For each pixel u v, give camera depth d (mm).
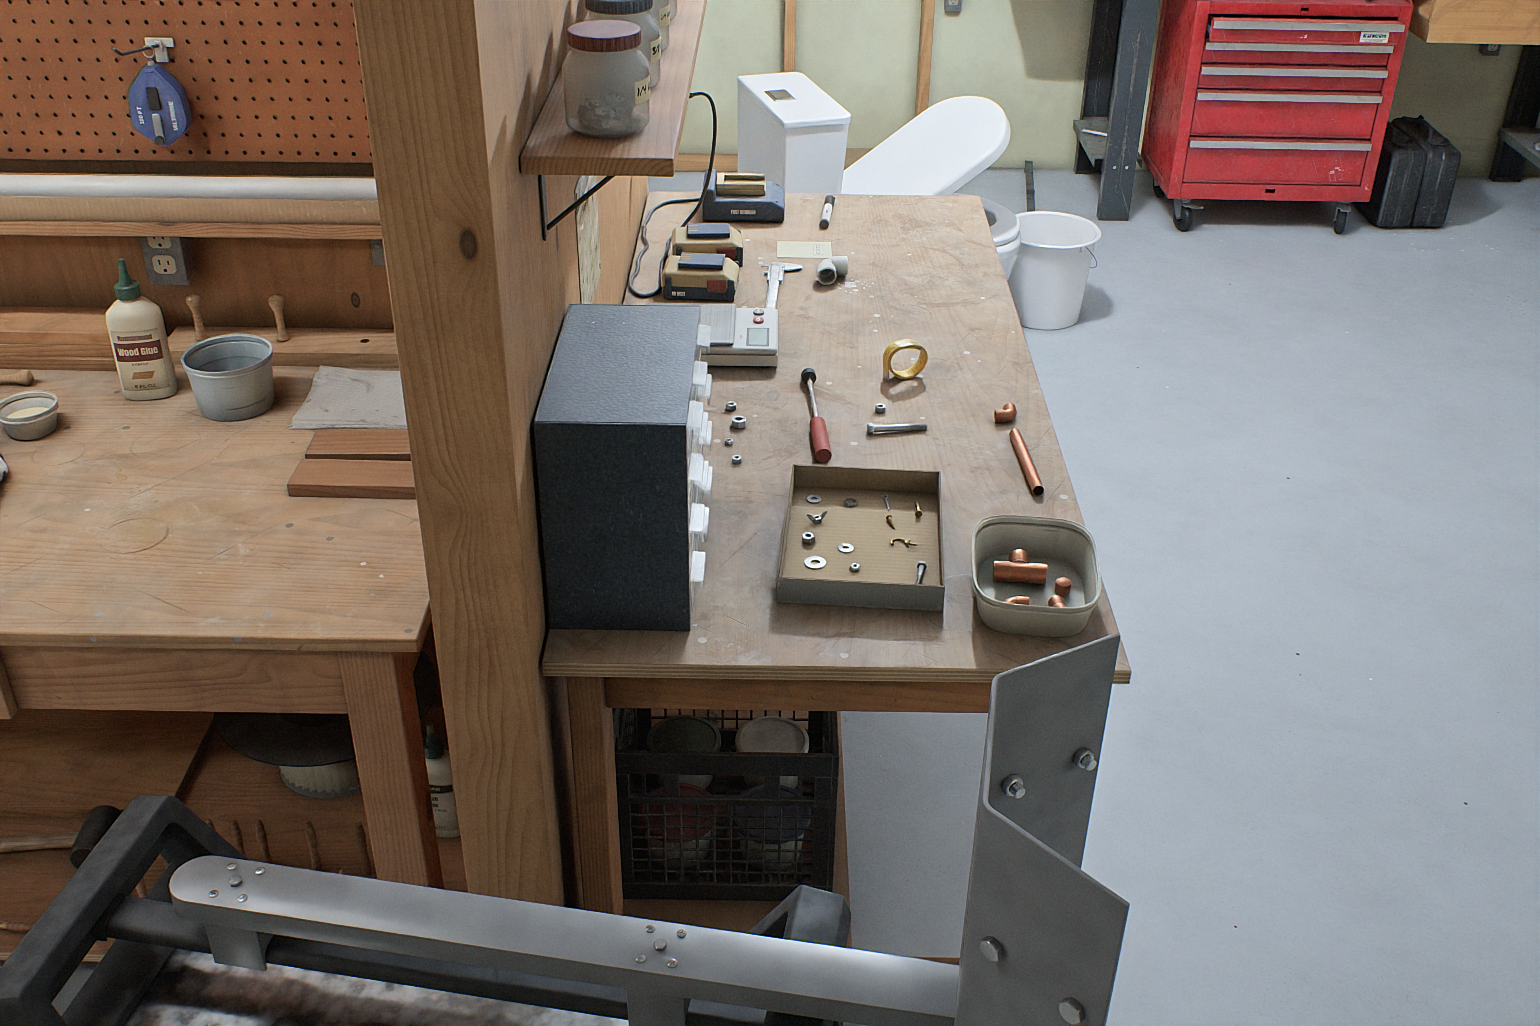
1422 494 3502
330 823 2244
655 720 2363
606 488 1564
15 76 2027
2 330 2124
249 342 2070
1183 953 2308
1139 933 2342
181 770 2311
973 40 5214
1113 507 3434
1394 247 4838
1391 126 4944
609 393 1582
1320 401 3901
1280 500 3471
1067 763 1123
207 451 1949
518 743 1629
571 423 1525
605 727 1719
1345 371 4055
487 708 1604
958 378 2202
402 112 1266
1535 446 3709
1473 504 3466
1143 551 3278
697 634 1656
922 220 2753
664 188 5219
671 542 1598
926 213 2785
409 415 1418
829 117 3550
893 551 1797
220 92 2037
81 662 1687
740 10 5166
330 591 1682
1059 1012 938
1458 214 5109
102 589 1680
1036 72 5270
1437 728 2775
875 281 2507
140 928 1219
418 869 1843
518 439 1467
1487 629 3045
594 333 1708
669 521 1585
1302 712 2811
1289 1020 2200
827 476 1913
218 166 2117
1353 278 4612
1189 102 4689
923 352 2190
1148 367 4059
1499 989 2253
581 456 1544
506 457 1441
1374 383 3995
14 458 1928
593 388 1591
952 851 2490
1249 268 4668
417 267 1339
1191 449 3672
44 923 1197
